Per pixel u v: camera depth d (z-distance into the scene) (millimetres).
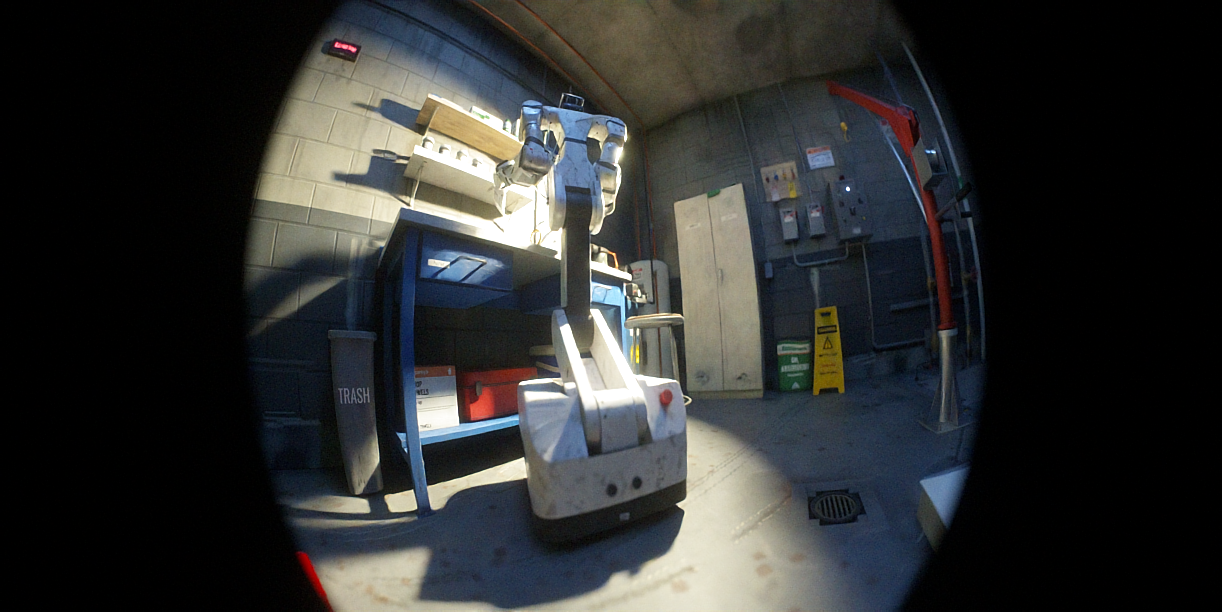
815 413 1463
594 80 2612
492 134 1592
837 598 286
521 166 993
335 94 742
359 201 993
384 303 1078
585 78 2571
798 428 1308
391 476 892
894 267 1730
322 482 593
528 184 1117
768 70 2283
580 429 718
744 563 511
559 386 947
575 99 1275
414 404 749
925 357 1463
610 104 2992
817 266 2257
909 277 1616
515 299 1854
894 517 380
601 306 1756
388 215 1156
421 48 1203
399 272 1048
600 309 1891
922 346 1495
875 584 251
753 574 464
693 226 2641
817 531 514
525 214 2060
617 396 783
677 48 2209
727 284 2427
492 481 1057
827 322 1933
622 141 1241
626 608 442
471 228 964
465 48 1522
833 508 621
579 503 660
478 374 1230
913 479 452
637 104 3011
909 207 1578
